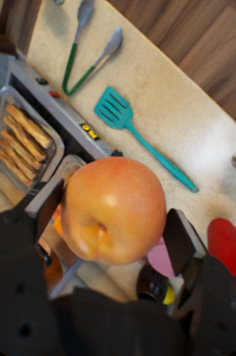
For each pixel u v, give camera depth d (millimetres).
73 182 101
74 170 427
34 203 74
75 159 388
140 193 87
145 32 1016
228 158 311
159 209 92
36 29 393
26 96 411
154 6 948
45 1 357
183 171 360
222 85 944
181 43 957
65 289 567
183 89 303
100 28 328
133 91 345
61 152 400
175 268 88
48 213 86
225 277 67
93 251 96
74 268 523
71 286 584
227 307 50
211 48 905
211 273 67
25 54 1489
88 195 88
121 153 383
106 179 90
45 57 410
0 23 1416
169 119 334
